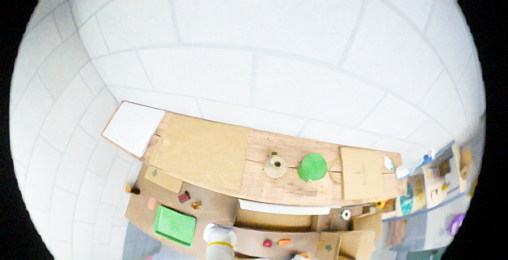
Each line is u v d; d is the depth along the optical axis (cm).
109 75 44.3
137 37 27.8
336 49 23.0
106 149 56.8
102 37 26.4
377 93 27.1
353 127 40.8
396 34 13.6
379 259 64.3
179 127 50.9
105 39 27.3
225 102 45.0
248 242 66.9
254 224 74.9
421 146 36.0
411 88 20.2
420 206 45.1
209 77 37.3
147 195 78.5
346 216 70.7
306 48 25.1
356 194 35.3
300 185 40.6
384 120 33.4
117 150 67.0
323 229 69.6
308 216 77.0
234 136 49.9
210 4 21.0
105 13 18.8
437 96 14.5
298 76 31.2
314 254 57.6
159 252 97.5
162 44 29.9
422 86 17.2
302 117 43.0
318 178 36.3
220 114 50.7
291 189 39.9
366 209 109.6
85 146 39.6
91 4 13.6
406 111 26.5
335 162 45.3
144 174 88.3
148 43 29.6
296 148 49.0
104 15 19.3
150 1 19.4
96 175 45.8
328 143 50.4
